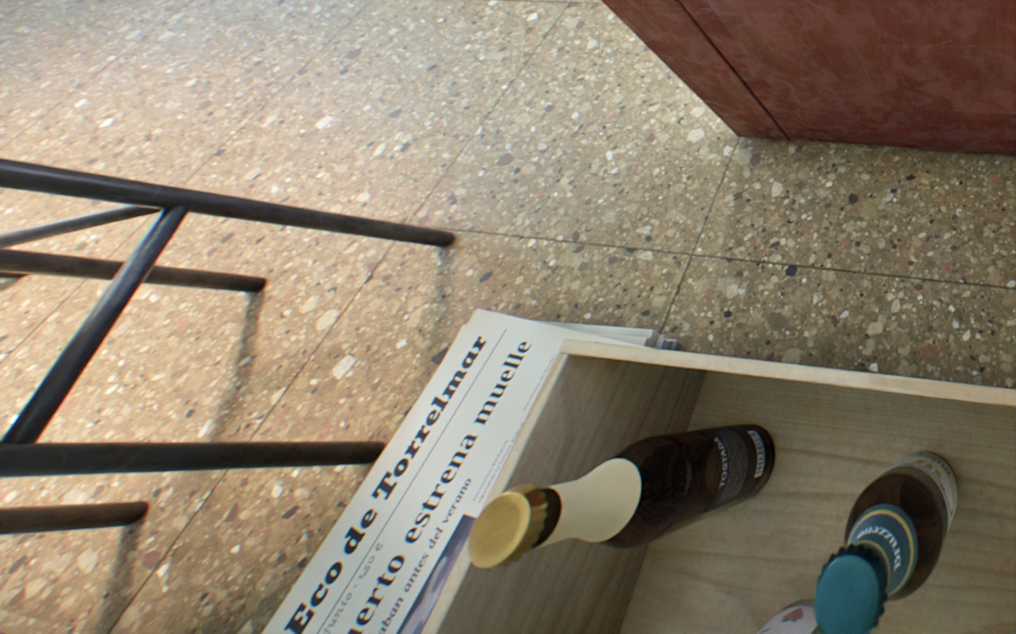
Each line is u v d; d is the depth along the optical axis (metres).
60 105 0.706
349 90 0.673
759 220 0.519
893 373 0.431
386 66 0.692
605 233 0.526
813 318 0.462
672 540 0.377
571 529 0.224
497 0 0.748
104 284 0.545
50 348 0.510
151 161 0.635
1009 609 0.341
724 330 0.463
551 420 0.287
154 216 0.588
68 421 0.470
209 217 0.581
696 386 0.425
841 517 0.375
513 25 0.715
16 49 0.785
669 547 0.375
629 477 0.257
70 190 0.322
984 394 0.266
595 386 0.318
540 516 0.206
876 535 0.217
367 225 0.465
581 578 0.315
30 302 0.541
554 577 0.295
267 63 0.717
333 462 0.403
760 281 0.484
